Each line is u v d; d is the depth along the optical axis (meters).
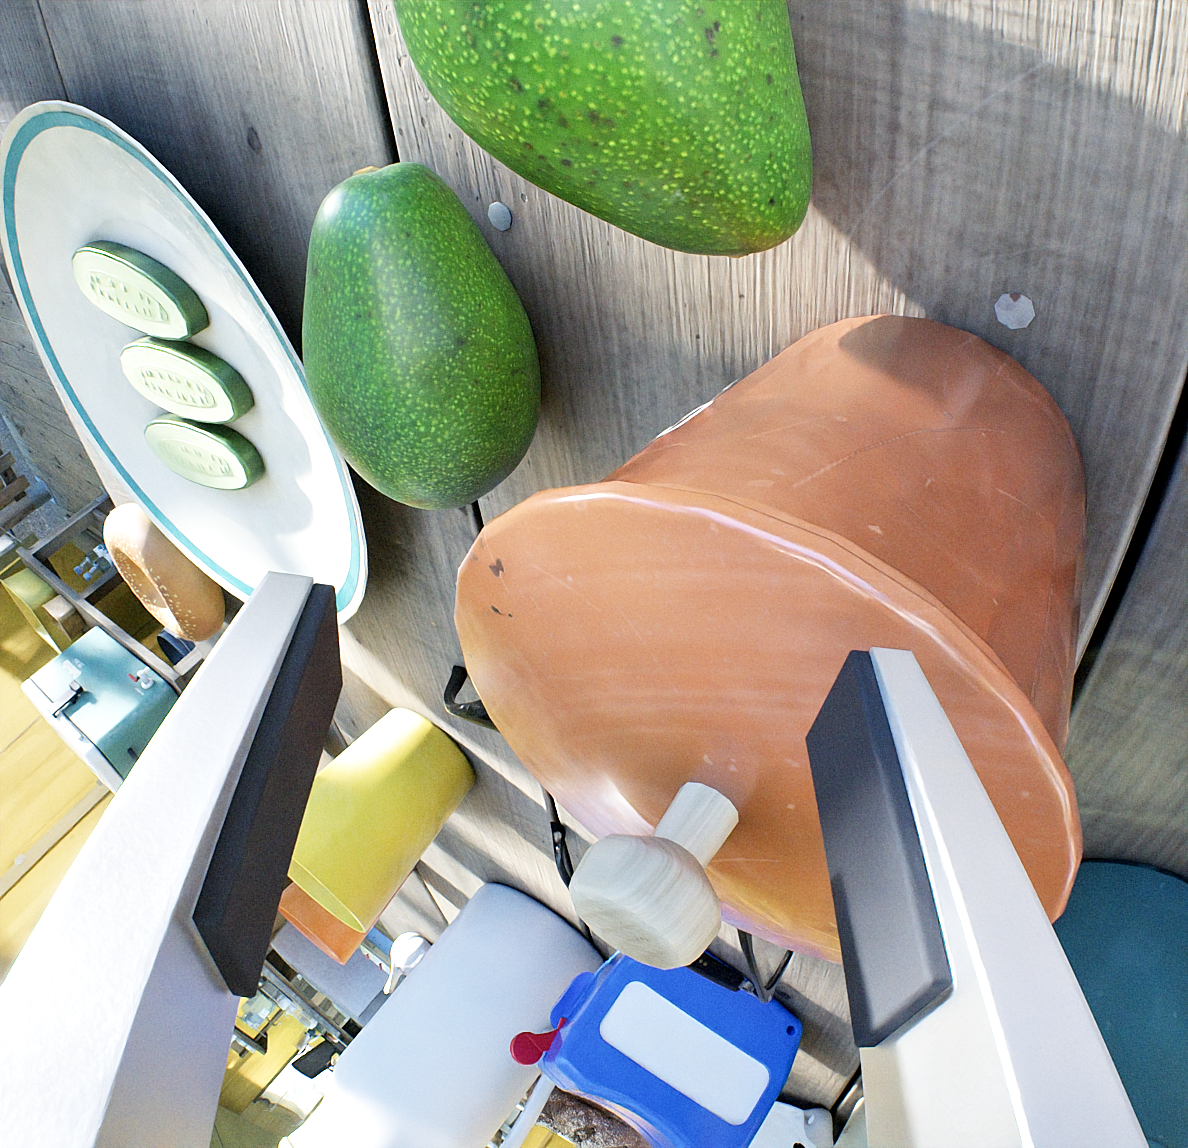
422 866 0.656
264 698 0.060
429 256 0.168
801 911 0.131
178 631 0.503
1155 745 0.180
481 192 0.196
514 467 0.212
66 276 0.347
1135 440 0.142
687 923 0.103
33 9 0.249
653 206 0.125
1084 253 0.128
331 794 0.391
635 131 0.110
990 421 0.125
